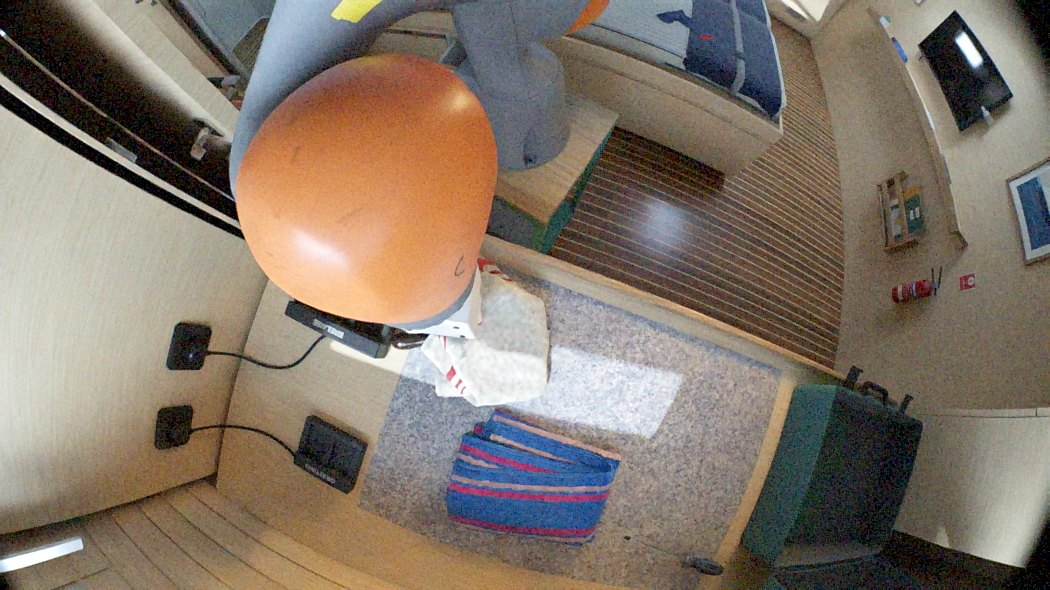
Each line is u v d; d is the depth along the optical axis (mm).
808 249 1435
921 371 722
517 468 474
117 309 251
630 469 498
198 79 262
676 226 1443
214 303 446
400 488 490
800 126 1598
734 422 509
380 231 99
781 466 459
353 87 88
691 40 980
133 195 241
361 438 506
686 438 506
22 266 93
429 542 473
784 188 1500
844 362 1247
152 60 182
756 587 434
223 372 499
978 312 450
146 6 654
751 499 480
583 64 1177
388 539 472
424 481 494
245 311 532
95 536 146
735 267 1410
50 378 137
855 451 478
